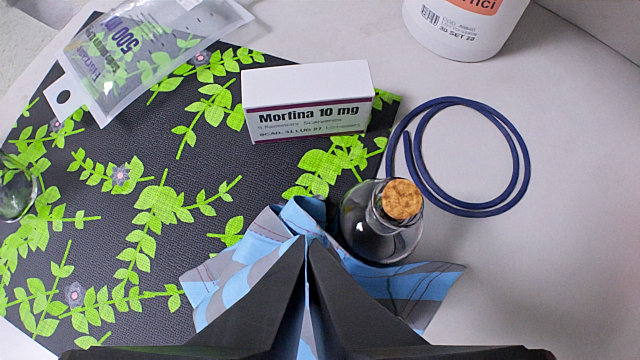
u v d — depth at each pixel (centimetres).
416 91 32.7
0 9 156.9
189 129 30.8
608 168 30.5
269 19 35.3
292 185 29.2
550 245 28.0
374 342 7.1
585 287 26.7
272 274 9.7
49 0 157.0
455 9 28.5
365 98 26.0
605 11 32.8
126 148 30.1
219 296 18.9
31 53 145.1
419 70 33.5
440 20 30.3
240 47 33.8
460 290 26.8
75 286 25.9
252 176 29.4
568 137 31.5
